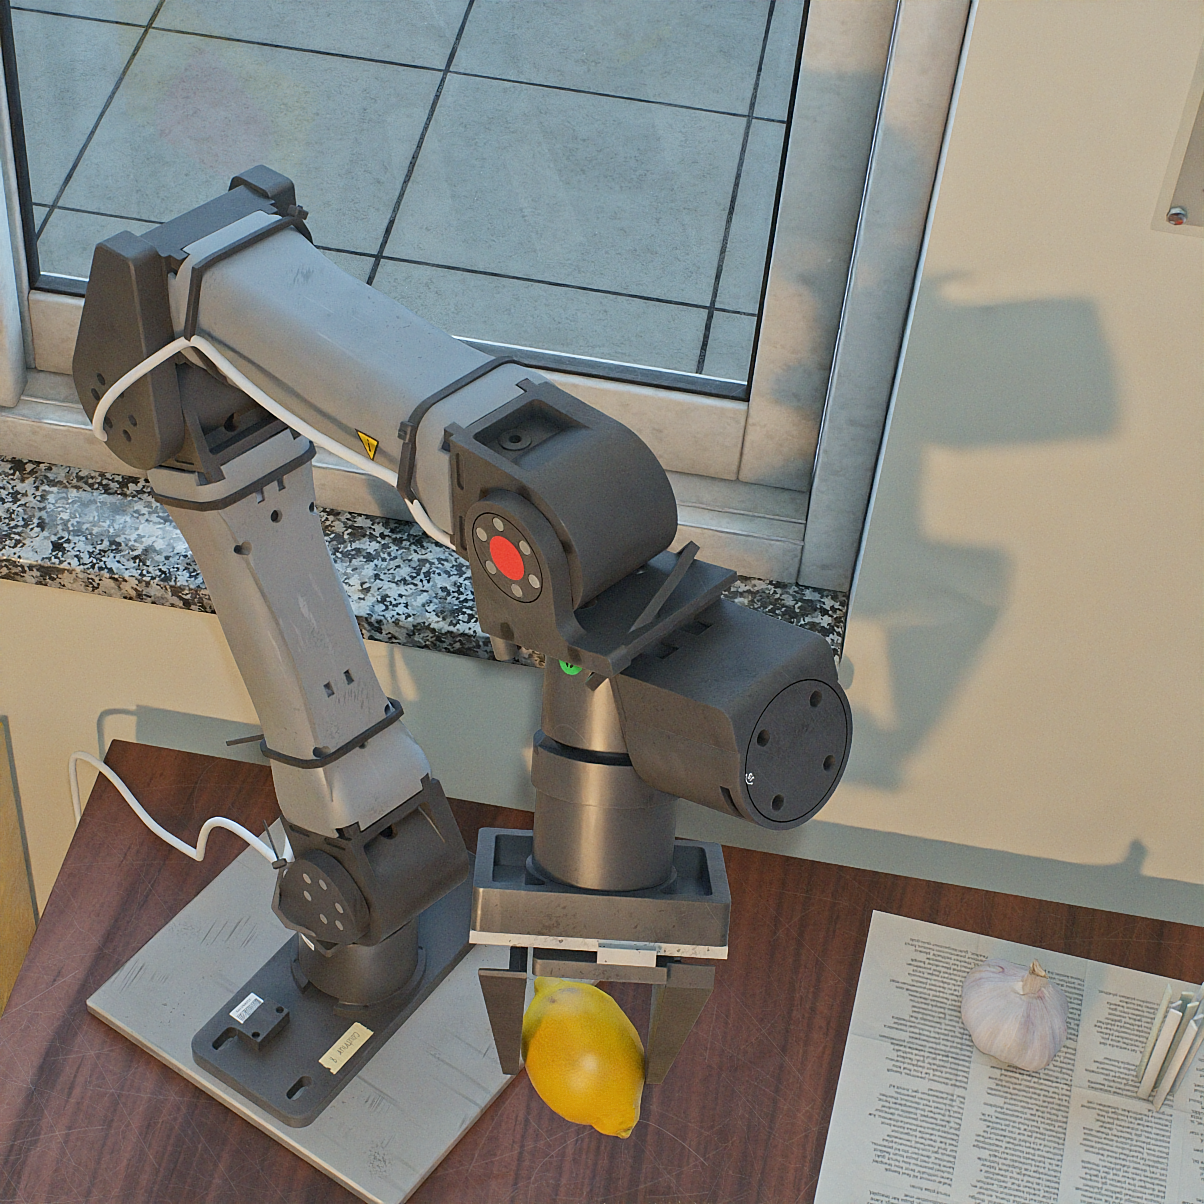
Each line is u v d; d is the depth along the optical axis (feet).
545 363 4.333
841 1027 4.221
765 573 4.392
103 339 3.392
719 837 4.732
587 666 2.915
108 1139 3.967
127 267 3.236
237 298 3.206
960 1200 3.998
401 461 3.023
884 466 3.992
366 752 3.747
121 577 4.304
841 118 3.842
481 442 2.974
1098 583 4.101
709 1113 4.083
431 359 3.092
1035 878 4.671
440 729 4.635
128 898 4.303
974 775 4.490
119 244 3.257
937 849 4.655
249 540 3.562
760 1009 4.235
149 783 4.485
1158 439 3.861
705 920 3.098
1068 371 3.794
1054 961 4.347
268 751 3.776
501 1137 4.023
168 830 4.413
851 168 3.906
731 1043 4.183
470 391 3.024
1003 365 3.806
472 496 2.978
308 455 3.578
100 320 3.371
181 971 4.166
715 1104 4.096
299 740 3.707
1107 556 4.055
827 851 4.710
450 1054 4.090
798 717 2.896
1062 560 4.077
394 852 3.797
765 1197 3.979
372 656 4.518
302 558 3.629
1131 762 4.399
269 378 3.216
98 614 4.556
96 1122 3.987
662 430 4.364
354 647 3.713
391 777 3.765
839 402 4.083
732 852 4.471
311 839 3.825
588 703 3.050
